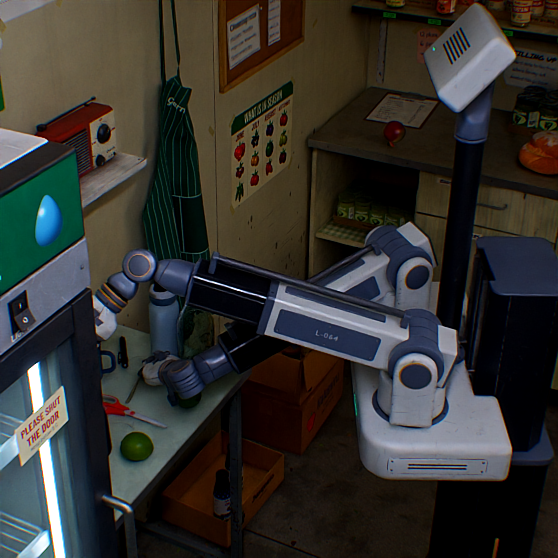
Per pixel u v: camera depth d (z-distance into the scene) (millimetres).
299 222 3703
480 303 1928
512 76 3705
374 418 1873
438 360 1777
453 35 1755
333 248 4008
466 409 1900
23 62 2060
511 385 1961
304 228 3765
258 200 3313
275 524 3134
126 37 2378
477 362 1991
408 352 1776
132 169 2218
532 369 1940
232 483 2595
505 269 1924
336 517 3163
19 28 2023
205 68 2767
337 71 3678
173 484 3148
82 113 2150
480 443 1816
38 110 2143
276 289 1805
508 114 3742
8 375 1169
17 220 1114
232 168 3073
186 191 2689
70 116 2135
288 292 1807
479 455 1812
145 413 2256
